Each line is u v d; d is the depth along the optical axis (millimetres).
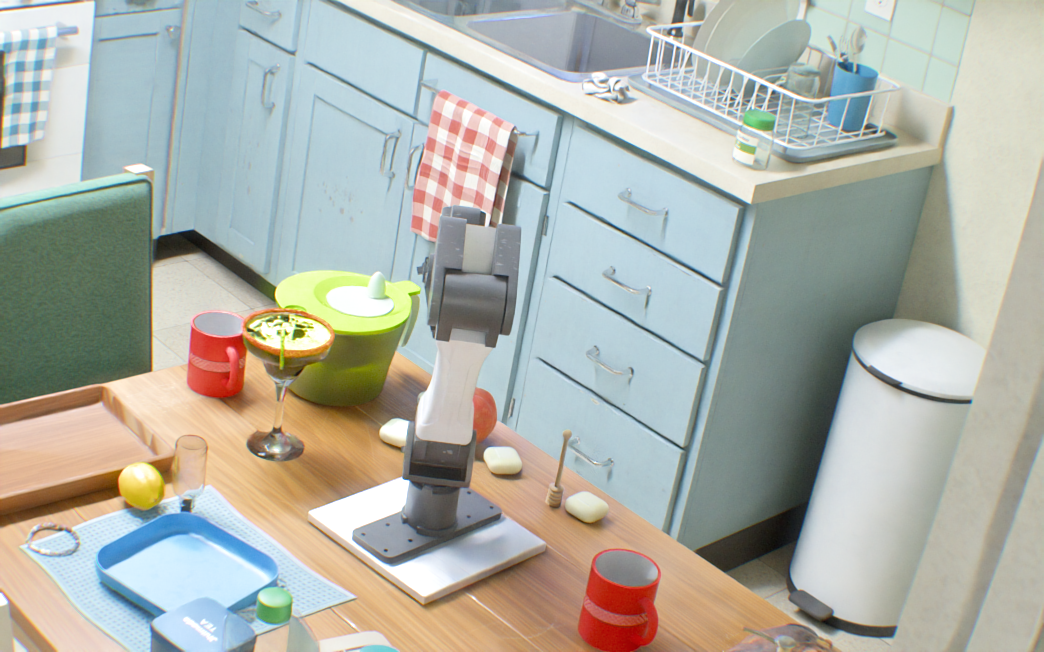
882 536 3299
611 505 2248
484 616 1977
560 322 3436
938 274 3460
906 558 3320
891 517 3278
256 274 4360
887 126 3442
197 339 2296
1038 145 3223
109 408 2229
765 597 3475
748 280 3117
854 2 3474
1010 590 767
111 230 2535
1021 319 751
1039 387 750
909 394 3173
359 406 2375
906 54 3406
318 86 3868
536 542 2111
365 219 3845
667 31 3724
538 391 3522
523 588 2043
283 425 2293
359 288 2412
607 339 3348
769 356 3283
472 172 3449
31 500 1998
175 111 4202
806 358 3385
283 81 3962
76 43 3788
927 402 3167
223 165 4210
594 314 3361
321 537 2068
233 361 2278
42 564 1909
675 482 3294
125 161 4139
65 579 1892
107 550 1931
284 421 2303
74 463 2102
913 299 3518
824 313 3359
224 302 4278
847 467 3304
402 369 2494
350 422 2331
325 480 2187
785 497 3577
